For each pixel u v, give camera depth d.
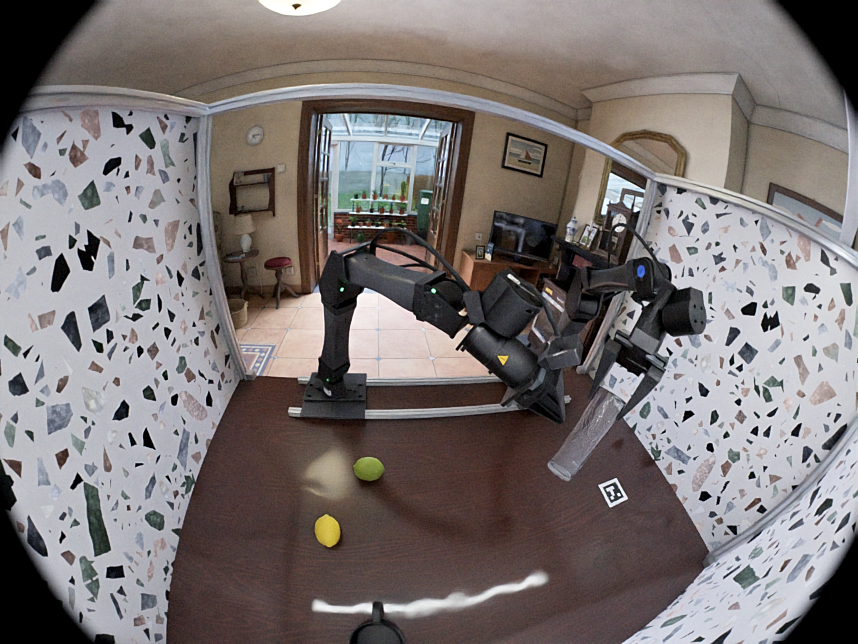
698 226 0.498
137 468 0.231
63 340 0.109
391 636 0.246
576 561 0.389
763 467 0.237
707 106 0.690
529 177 2.769
